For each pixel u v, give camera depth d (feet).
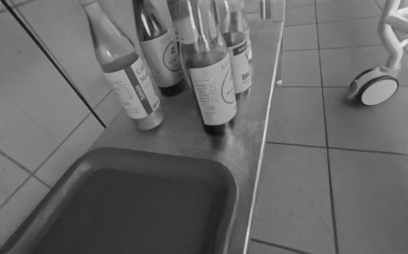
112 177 1.192
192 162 1.059
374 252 1.431
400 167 1.780
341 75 2.754
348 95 2.289
